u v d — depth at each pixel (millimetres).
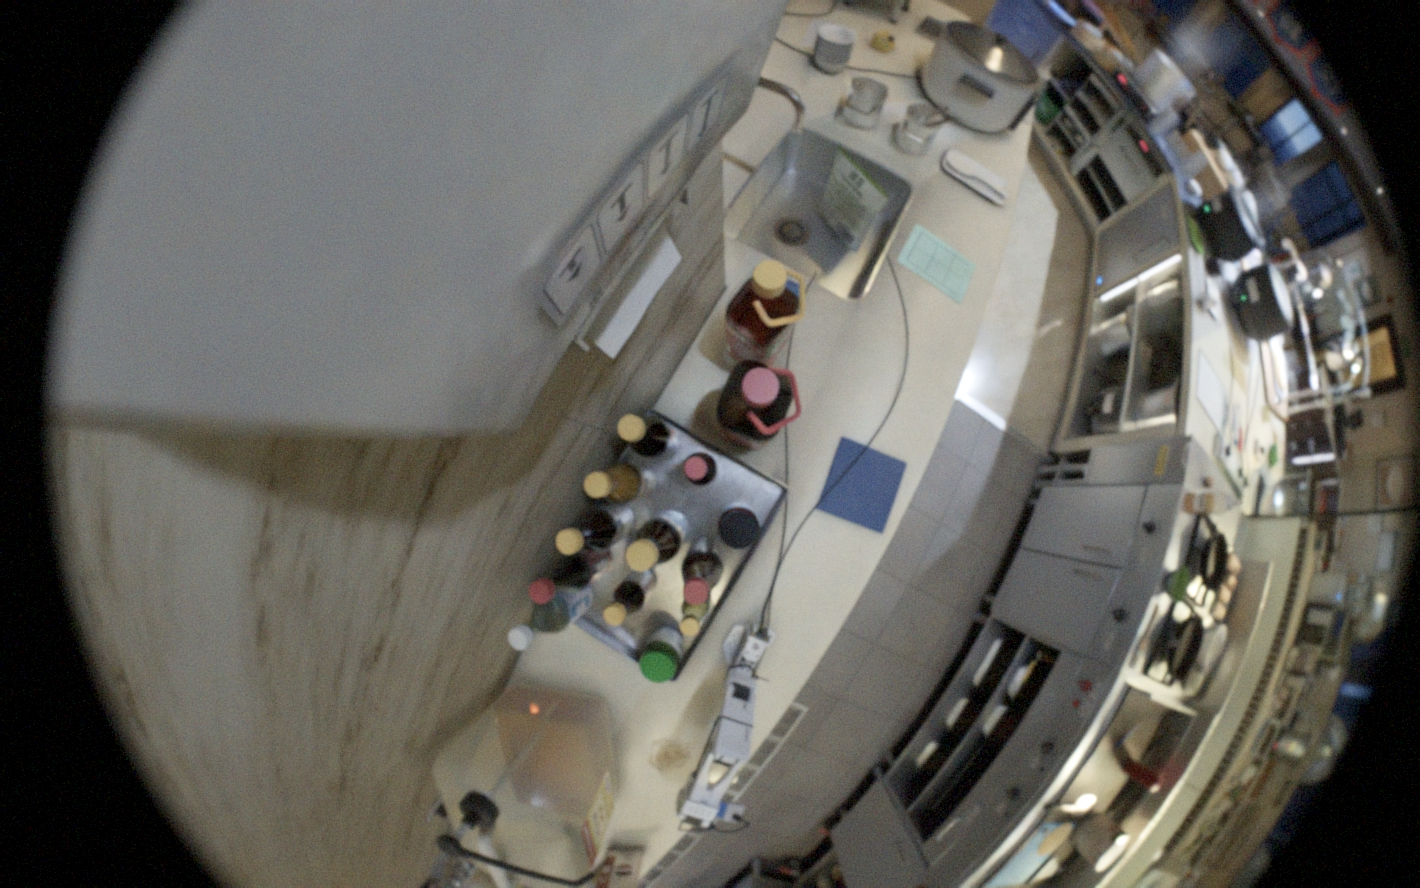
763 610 718
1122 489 995
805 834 1364
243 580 99
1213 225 826
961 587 1554
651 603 727
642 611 724
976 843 653
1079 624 908
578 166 108
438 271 78
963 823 760
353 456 174
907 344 800
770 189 1061
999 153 895
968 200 862
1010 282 1757
